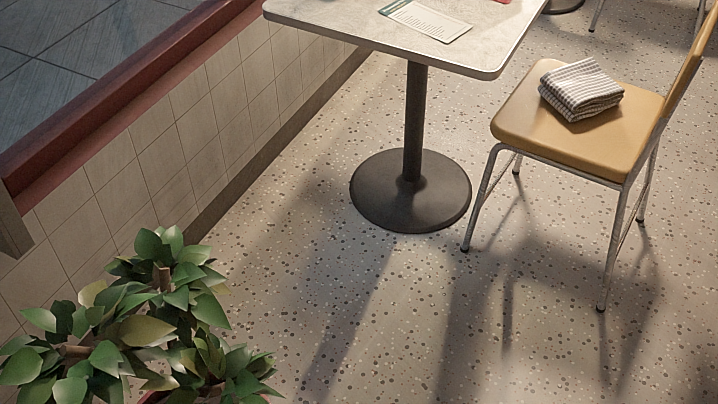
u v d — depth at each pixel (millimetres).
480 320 1863
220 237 2088
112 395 936
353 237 2083
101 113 1596
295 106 2345
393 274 1980
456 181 2224
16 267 1432
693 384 1714
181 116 1783
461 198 2171
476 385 1724
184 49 1795
